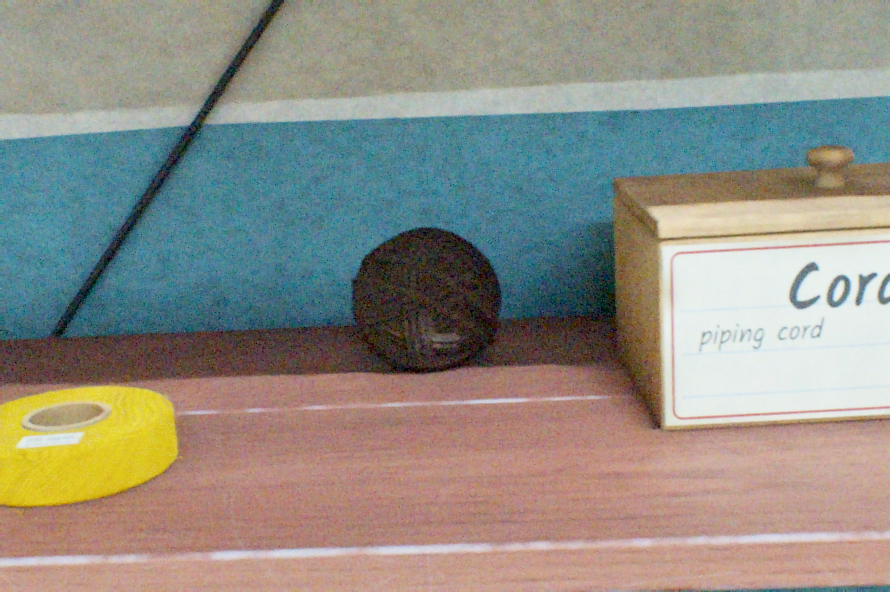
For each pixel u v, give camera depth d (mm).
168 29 780
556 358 701
